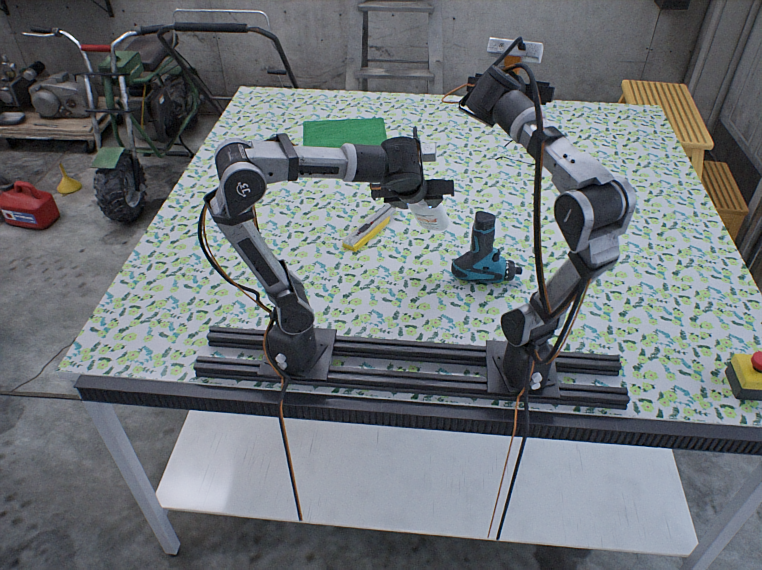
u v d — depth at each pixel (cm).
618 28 327.7
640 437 108.3
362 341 118.6
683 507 159.8
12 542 175.0
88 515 181.4
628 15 322.9
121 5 337.4
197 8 335.9
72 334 237.0
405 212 156.1
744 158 305.0
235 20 338.9
